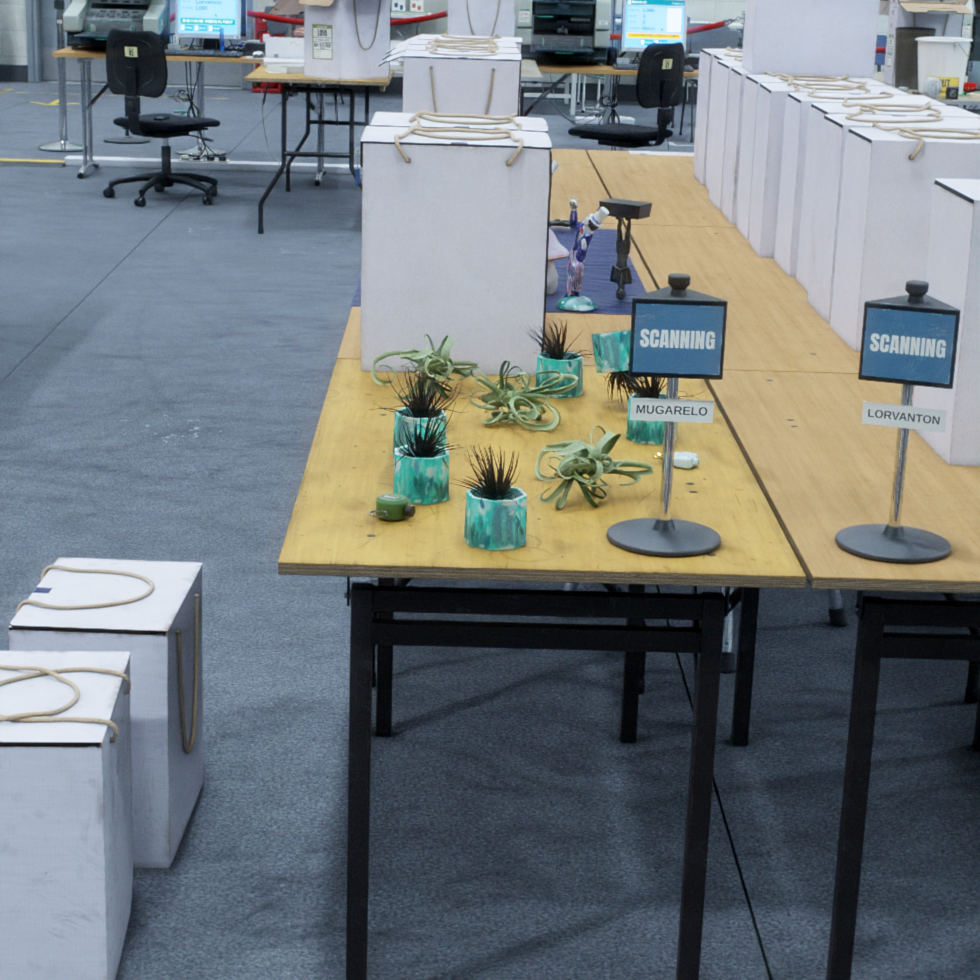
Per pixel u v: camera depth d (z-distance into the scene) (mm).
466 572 2528
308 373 6743
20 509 5121
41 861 2735
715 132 5892
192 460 5630
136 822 3207
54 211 10118
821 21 5365
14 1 17195
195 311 7720
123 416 6091
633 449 3119
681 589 4676
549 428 3124
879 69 14741
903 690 4098
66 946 2774
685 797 3560
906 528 2714
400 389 3463
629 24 11384
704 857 2740
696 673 2686
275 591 4568
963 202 3028
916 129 3956
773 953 3028
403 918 3096
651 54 10257
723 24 12527
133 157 12413
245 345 7145
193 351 7020
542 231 3526
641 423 3146
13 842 2724
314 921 3078
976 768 3726
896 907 3184
